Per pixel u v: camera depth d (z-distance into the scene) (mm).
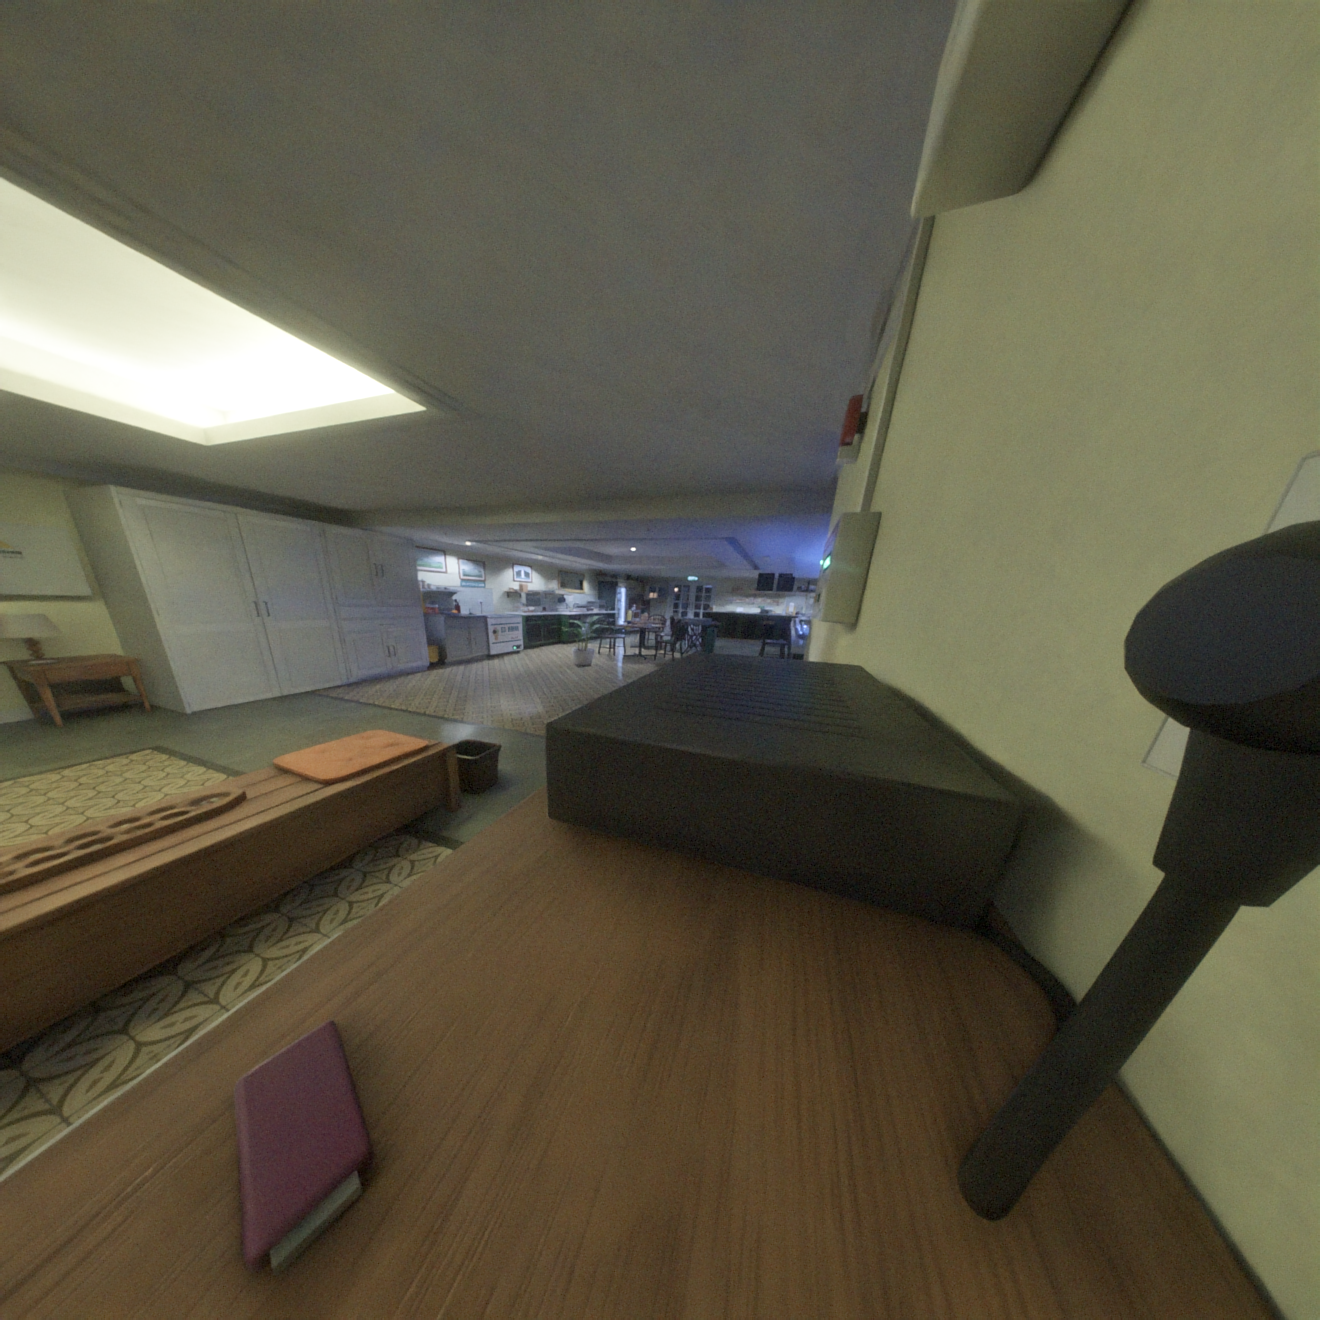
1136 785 107
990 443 234
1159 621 51
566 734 171
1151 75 150
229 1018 101
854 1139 84
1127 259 146
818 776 136
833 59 491
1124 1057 55
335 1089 84
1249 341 98
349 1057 94
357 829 1290
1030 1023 109
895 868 136
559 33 479
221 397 1918
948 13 435
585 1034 101
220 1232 68
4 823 1463
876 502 589
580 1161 79
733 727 178
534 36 482
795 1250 69
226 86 544
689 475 2137
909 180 600
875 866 138
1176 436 113
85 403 1596
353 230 756
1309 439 82
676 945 129
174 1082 88
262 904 1068
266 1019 102
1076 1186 78
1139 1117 90
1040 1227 73
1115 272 151
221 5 468
